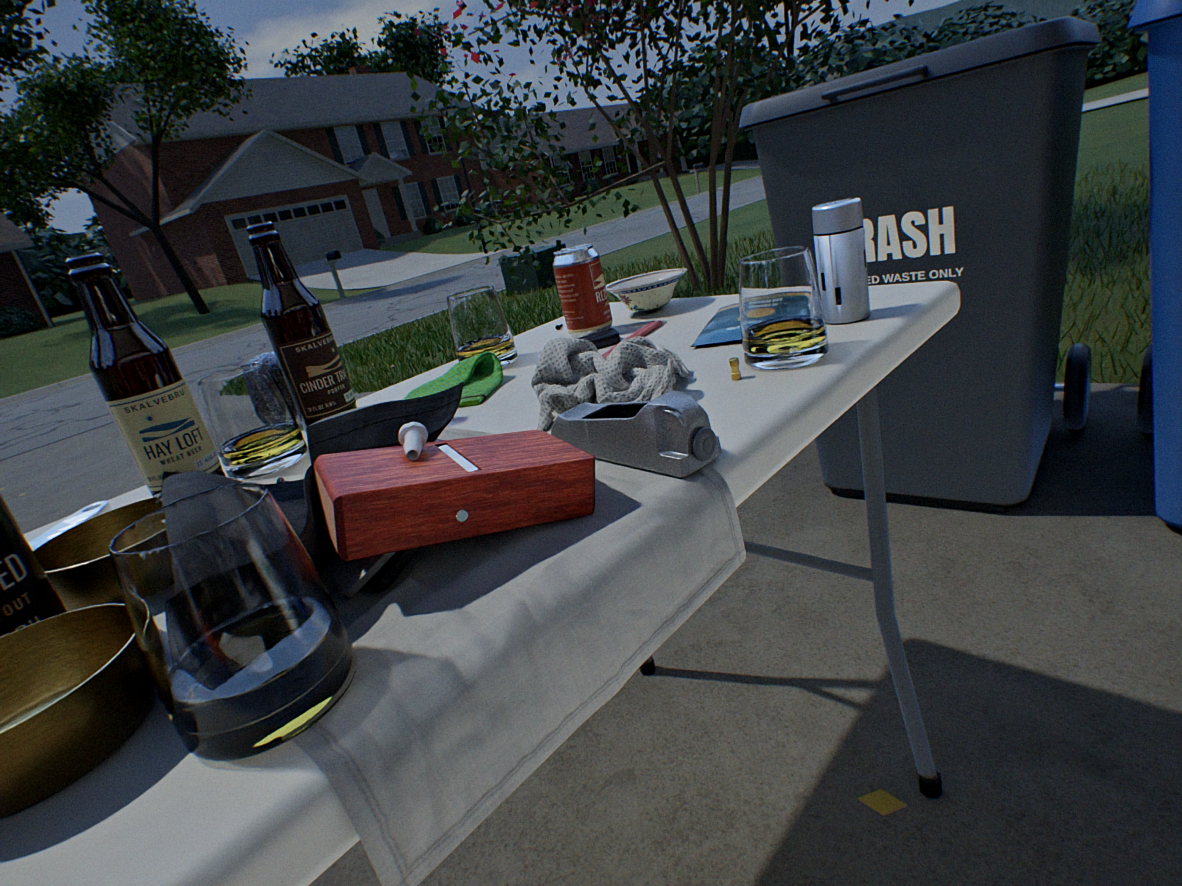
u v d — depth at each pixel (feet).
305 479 1.383
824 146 4.881
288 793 0.901
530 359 2.979
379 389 17.409
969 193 4.491
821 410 1.879
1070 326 9.190
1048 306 5.003
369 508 1.211
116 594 1.455
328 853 0.918
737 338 2.473
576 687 1.200
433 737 1.005
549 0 18.195
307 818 0.895
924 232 4.751
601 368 2.111
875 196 4.831
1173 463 4.499
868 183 4.820
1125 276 10.392
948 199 4.577
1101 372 7.160
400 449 1.483
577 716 1.206
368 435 1.755
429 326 32.808
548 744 1.160
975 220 4.540
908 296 2.583
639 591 1.318
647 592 1.334
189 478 1.641
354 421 1.790
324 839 0.911
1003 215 4.436
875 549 2.959
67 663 1.222
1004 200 4.397
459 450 1.474
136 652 1.071
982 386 4.983
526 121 18.724
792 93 4.810
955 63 4.170
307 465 2.226
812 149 4.937
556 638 1.172
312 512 1.342
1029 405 4.946
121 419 1.902
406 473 1.308
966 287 4.752
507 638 1.127
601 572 1.270
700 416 1.508
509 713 1.096
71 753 0.972
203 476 1.685
